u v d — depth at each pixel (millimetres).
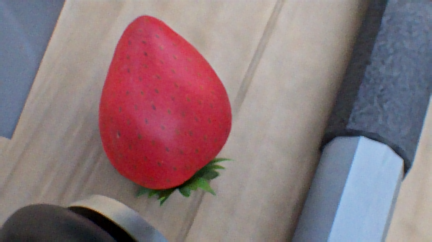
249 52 175
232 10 177
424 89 168
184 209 155
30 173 146
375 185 154
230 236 156
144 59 135
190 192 143
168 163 136
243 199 160
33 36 67
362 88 164
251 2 180
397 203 174
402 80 165
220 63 171
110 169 152
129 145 136
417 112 165
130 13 167
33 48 67
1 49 68
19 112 81
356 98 163
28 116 150
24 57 68
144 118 134
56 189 147
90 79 158
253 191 162
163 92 134
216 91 140
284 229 161
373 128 158
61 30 160
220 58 171
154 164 136
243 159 164
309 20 184
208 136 138
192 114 136
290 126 171
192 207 156
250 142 166
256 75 173
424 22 174
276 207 162
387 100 162
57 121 152
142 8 169
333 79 180
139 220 103
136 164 137
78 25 161
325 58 182
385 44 170
